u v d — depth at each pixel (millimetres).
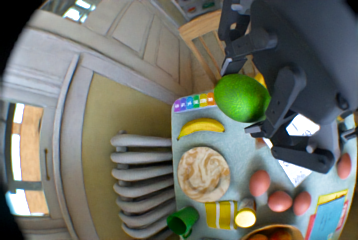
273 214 286
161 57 895
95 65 390
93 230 283
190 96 466
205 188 397
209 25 366
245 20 73
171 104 928
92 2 396
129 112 600
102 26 387
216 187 376
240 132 371
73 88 309
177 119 481
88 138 387
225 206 356
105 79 465
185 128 416
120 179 388
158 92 797
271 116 74
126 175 372
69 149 293
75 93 320
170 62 1010
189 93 1267
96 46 391
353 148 165
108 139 477
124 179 370
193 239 394
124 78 550
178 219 394
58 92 275
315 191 231
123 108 566
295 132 279
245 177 349
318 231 176
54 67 208
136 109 645
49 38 133
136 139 411
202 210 396
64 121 281
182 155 455
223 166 369
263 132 96
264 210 303
